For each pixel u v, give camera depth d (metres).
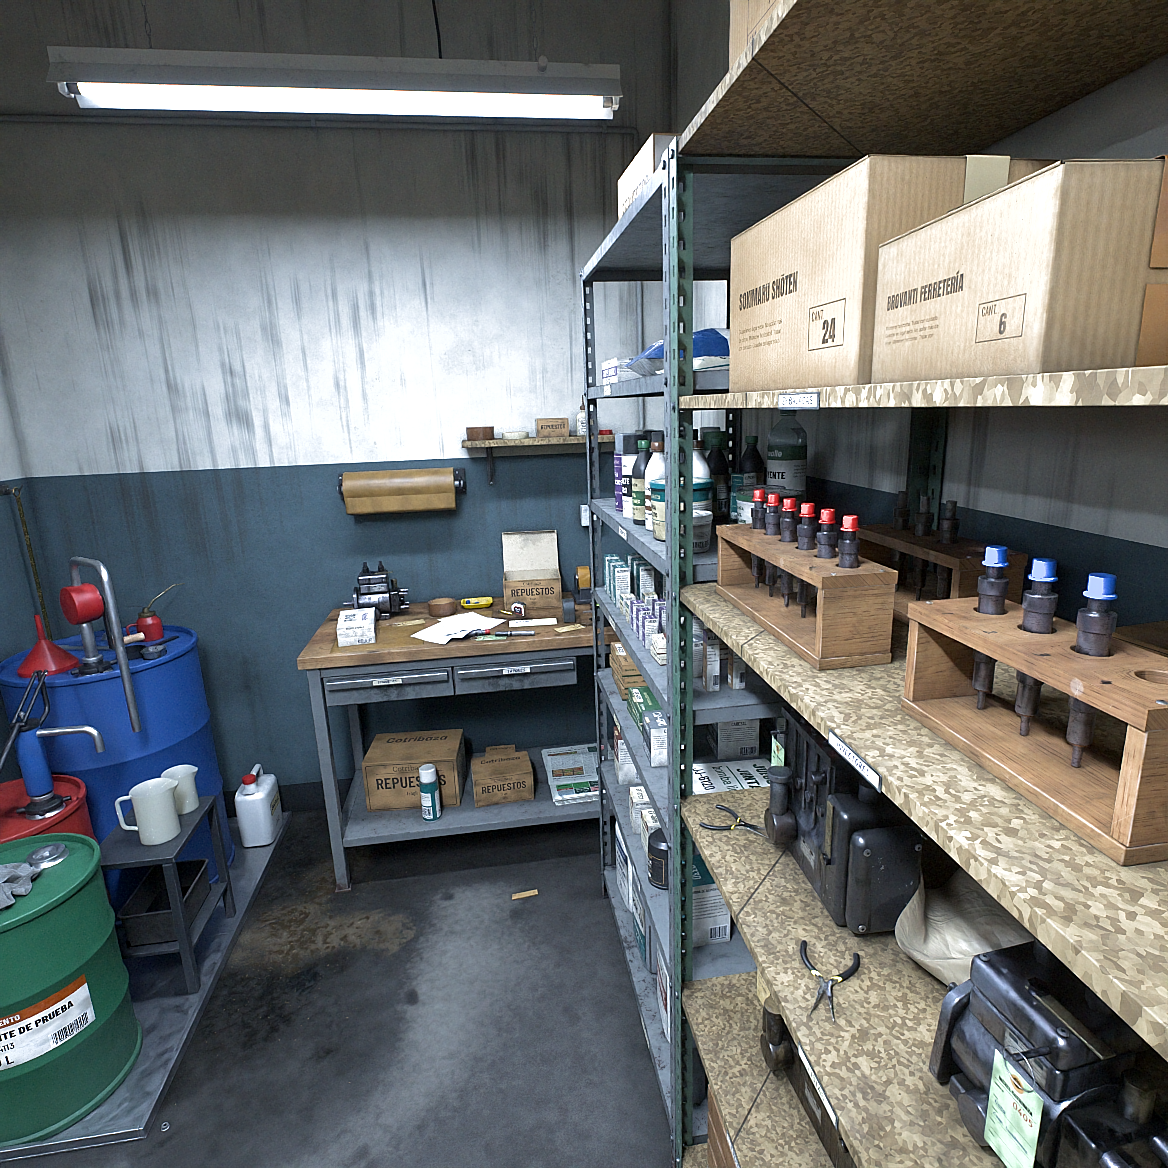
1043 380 0.389
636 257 1.807
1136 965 0.379
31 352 2.461
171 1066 1.807
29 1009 1.597
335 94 1.602
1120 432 0.859
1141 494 0.838
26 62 2.271
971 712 0.654
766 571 1.048
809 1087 1.112
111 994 1.773
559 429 2.651
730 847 1.144
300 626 2.824
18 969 1.572
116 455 2.578
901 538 0.969
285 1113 1.706
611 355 2.762
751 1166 1.057
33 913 1.573
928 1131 0.693
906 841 0.898
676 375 1.090
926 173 0.700
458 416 2.728
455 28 2.428
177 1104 1.737
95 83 1.530
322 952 2.212
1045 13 0.672
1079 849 0.476
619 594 1.932
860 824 0.921
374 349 2.627
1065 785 0.528
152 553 2.675
